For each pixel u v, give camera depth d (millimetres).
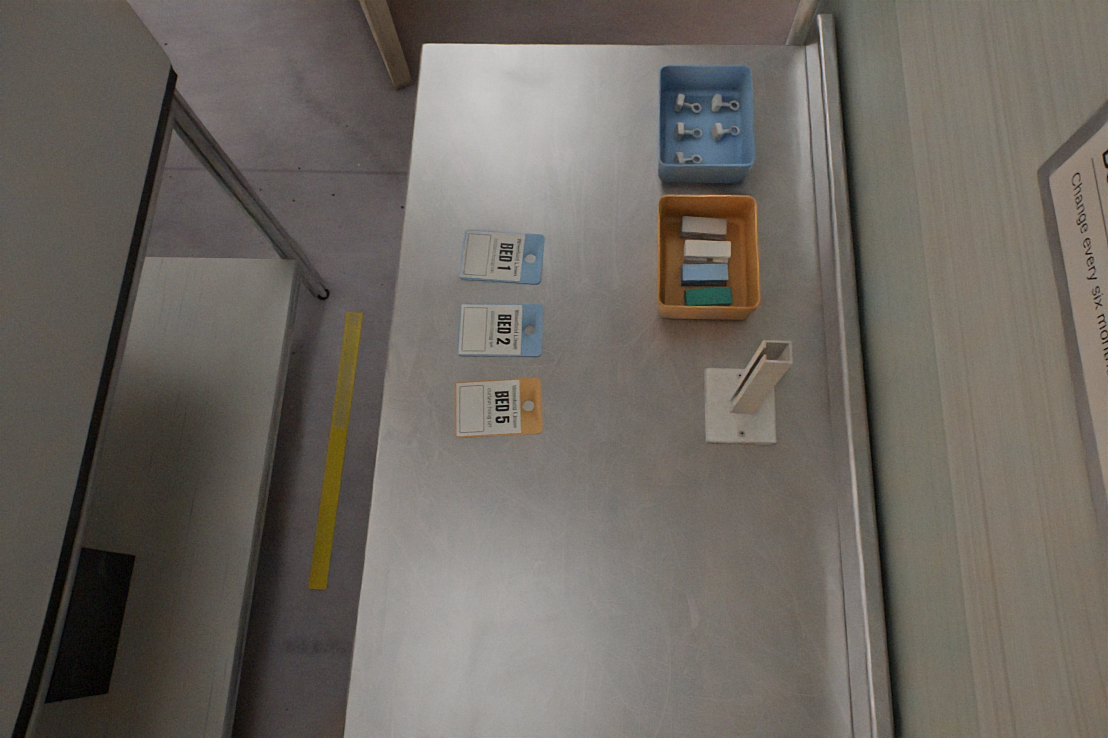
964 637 643
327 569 1732
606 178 1035
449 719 835
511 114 1072
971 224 651
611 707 832
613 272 991
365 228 1999
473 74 1095
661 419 928
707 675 838
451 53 1108
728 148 1036
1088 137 480
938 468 700
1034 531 546
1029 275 561
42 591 928
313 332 1914
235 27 2216
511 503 904
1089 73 502
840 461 877
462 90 1087
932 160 731
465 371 957
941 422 696
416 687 846
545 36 2164
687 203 978
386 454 928
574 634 856
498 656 852
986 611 608
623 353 956
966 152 663
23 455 892
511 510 901
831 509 887
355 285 1949
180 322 1686
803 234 997
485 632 861
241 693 1659
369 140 2081
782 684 832
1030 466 553
